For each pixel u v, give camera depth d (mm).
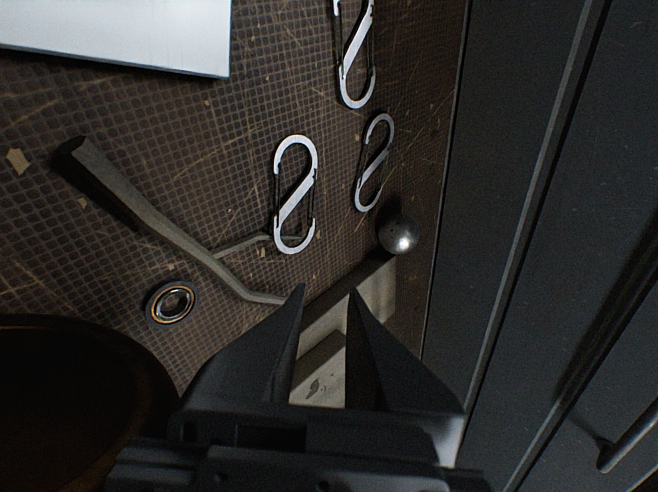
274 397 95
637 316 350
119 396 132
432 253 504
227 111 203
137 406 130
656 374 363
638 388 383
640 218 310
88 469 105
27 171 150
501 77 339
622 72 275
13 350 133
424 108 345
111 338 156
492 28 325
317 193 284
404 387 93
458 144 404
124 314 207
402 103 317
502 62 332
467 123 385
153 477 69
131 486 68
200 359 264
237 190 229
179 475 70
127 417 125
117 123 167
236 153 218
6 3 120
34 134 147
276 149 234
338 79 248
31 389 121
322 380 321
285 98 227
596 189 325
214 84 192
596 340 395
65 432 113
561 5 283
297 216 278
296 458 69
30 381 124
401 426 81
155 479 69
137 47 151
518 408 534
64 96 149
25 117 143
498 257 435
